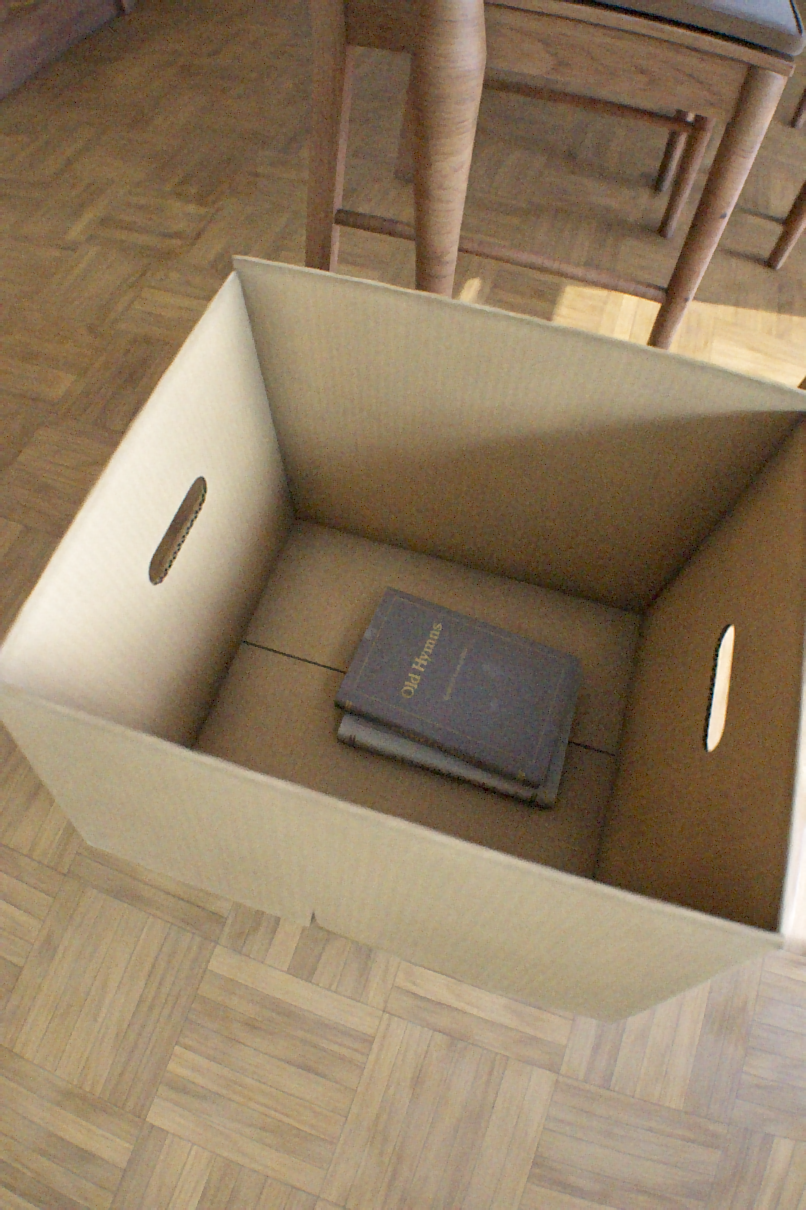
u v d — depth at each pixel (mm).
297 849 342
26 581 713
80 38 1297
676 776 456
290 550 724
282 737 637
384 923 392
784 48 412
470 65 464
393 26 506
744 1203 472
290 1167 492
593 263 936
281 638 680
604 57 478
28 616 340
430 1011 544
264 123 1099
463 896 323
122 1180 482
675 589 596
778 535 399
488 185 1015
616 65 480
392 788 617
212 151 1061
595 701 654
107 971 553
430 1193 484
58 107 1152
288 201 994
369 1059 528
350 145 1064
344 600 699
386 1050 531
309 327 476
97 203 1002
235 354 482
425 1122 507
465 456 551
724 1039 531
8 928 565
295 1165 492
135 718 495
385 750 606
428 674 605
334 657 671
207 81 1175
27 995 542
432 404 508
